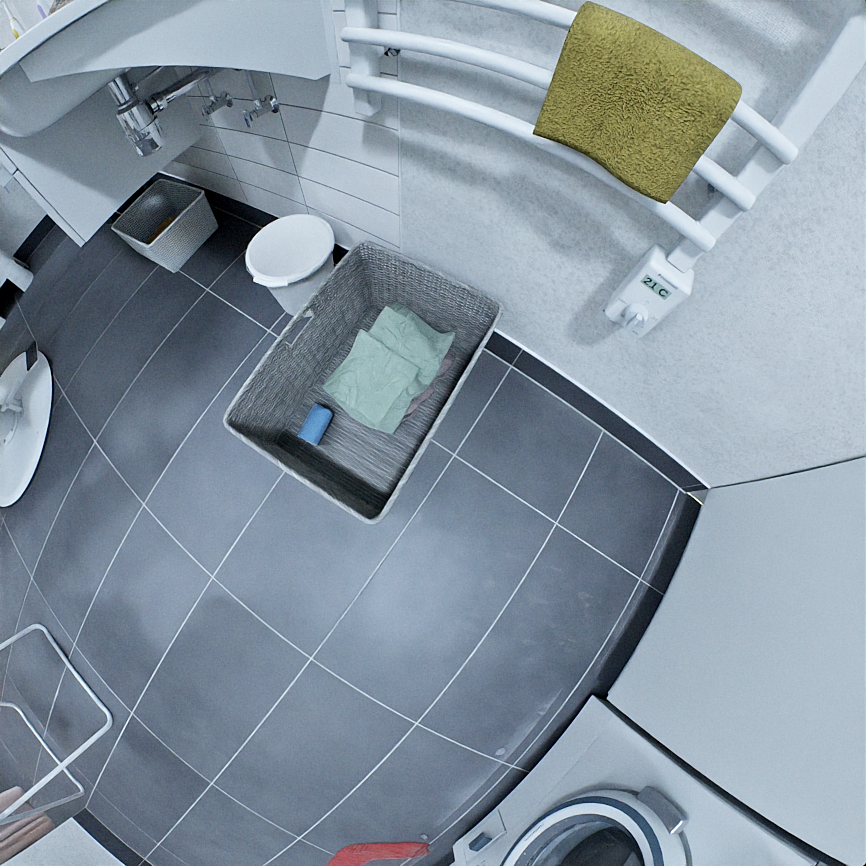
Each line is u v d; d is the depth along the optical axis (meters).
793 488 0.434
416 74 0.340
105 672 0.635
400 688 0.685
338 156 0.569
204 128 0.645
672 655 0.509
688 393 0.550
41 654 0.613
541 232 0.490
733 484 0.636
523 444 0.838
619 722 0.511
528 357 0.808
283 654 0.698
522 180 0.425
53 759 0.475
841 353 0.244
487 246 0.591
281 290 0.771
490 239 0.571
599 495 0.808
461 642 0.717
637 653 0.607
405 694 0.681
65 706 0.571
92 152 0.441
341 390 0.795
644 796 0.295
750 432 0.490
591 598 0.742
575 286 0.543
